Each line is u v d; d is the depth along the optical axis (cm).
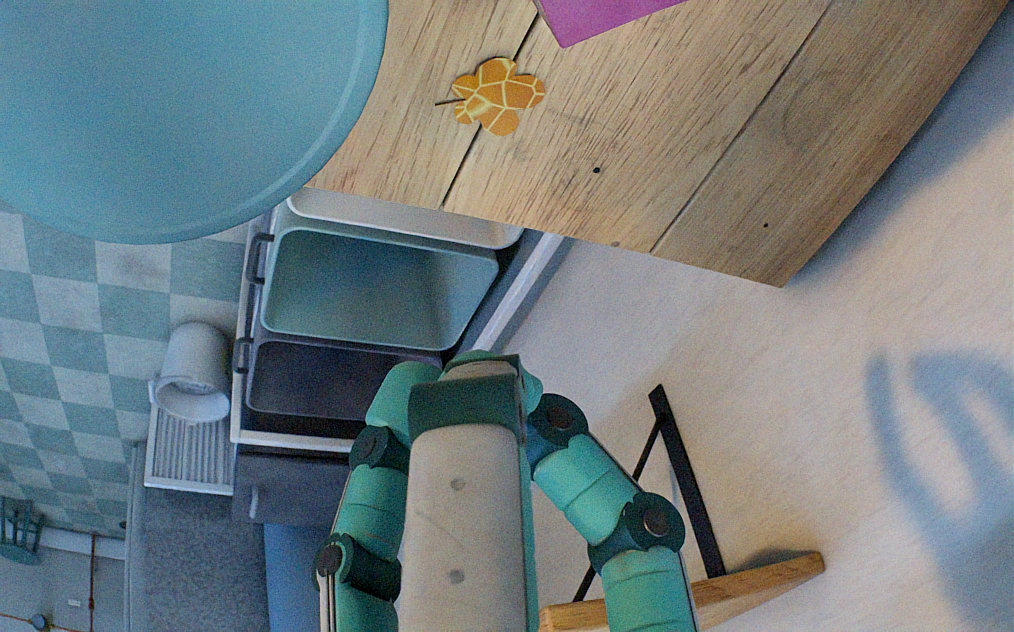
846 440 41.9
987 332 31.5
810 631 40.6
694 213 39.1
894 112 34.2
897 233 39.5
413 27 26.1
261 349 115.4
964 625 28.0
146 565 151.9
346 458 115.4
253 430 110.9
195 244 145.6
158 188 17.4
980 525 29.3
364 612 13.6
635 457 66.0
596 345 75.9
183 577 155.4
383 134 30.5
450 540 8.3
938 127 35.7
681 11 27.4
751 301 53.6
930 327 36.1
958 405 33.0
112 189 16.9
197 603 152.3
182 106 15.5
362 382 120.9
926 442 35.1
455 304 102.9
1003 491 28.2
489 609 7.5
